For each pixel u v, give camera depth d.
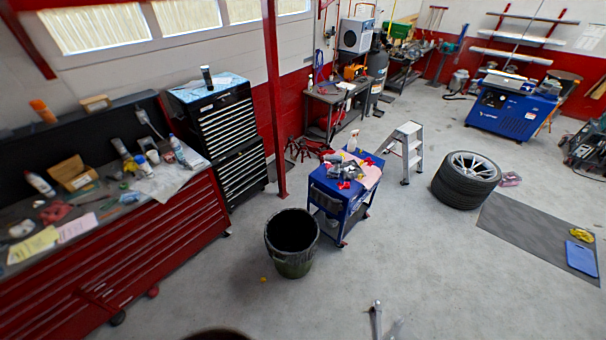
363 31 3.531
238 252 2.638
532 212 3.116
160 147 2.185
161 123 2.193
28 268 1.380
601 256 2.670
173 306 2.223
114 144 1.908
